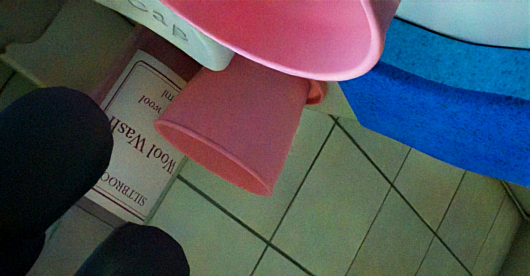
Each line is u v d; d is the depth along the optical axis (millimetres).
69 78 430
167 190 543
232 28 177
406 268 854
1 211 92
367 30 153
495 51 233
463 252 961
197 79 348
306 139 660
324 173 692
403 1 243
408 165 807
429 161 841
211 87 337
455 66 239
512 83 221
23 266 95
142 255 103
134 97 370
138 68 373
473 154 265
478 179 949
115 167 365
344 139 705
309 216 688
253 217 627
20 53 403
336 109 388
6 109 98
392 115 275
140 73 373
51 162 95
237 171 393
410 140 290
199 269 590
